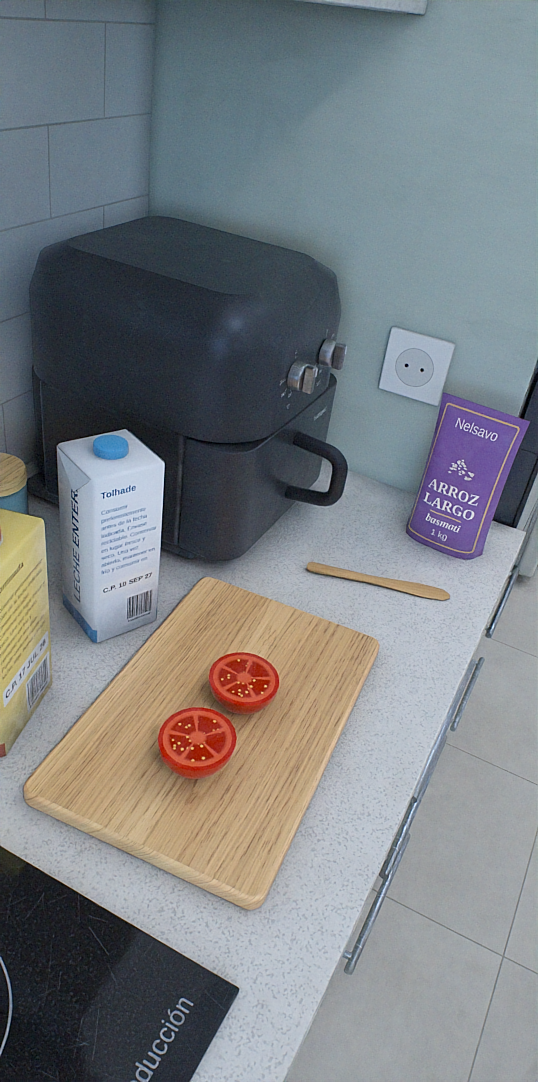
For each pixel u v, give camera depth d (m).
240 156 0.983
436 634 0.859
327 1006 1.387
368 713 0.752
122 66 0.926
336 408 1.092
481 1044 1.364
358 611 0.874
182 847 0.597
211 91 0.960
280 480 0.909
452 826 1.726
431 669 0.813
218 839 0.606
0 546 0.586
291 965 0.551
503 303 0.926
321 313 0.847
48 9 0.796
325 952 0.562
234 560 0.921
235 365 0.753
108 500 0.689
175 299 0.751
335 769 0.693
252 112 0.950
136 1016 0.506
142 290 0.761
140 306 0.762
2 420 0.963
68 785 0.628
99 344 0.796
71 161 0.909
